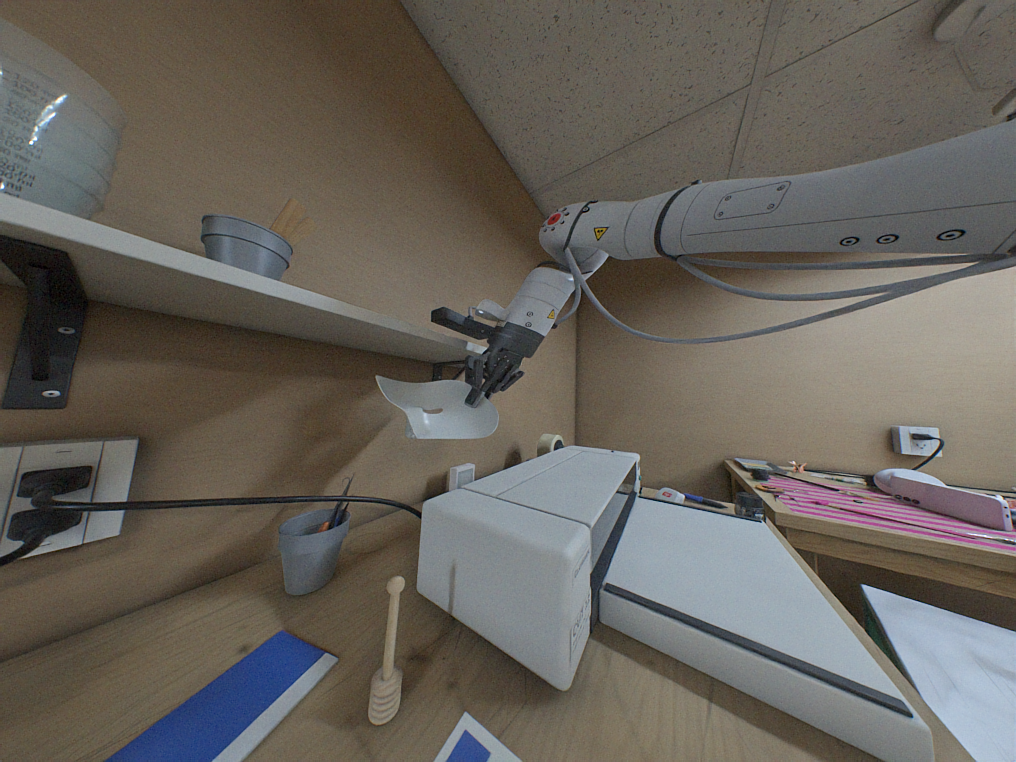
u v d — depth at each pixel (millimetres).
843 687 168
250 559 326
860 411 880
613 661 212
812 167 877
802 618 224
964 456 762
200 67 301
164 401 274
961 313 792
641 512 438
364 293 457
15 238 145
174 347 280
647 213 241
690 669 207
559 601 188
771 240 191
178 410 281
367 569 318
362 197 458
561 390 1266
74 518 199
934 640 320
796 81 648
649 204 241
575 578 196
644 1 527
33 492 177
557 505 284
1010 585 399
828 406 921
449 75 653
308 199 389
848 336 914
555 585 191
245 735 158
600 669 205
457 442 645
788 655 187
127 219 258
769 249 200
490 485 343
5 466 191
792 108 707
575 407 1442
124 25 259
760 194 179
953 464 771
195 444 291
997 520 472
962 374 779
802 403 958
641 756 155
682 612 224
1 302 208
